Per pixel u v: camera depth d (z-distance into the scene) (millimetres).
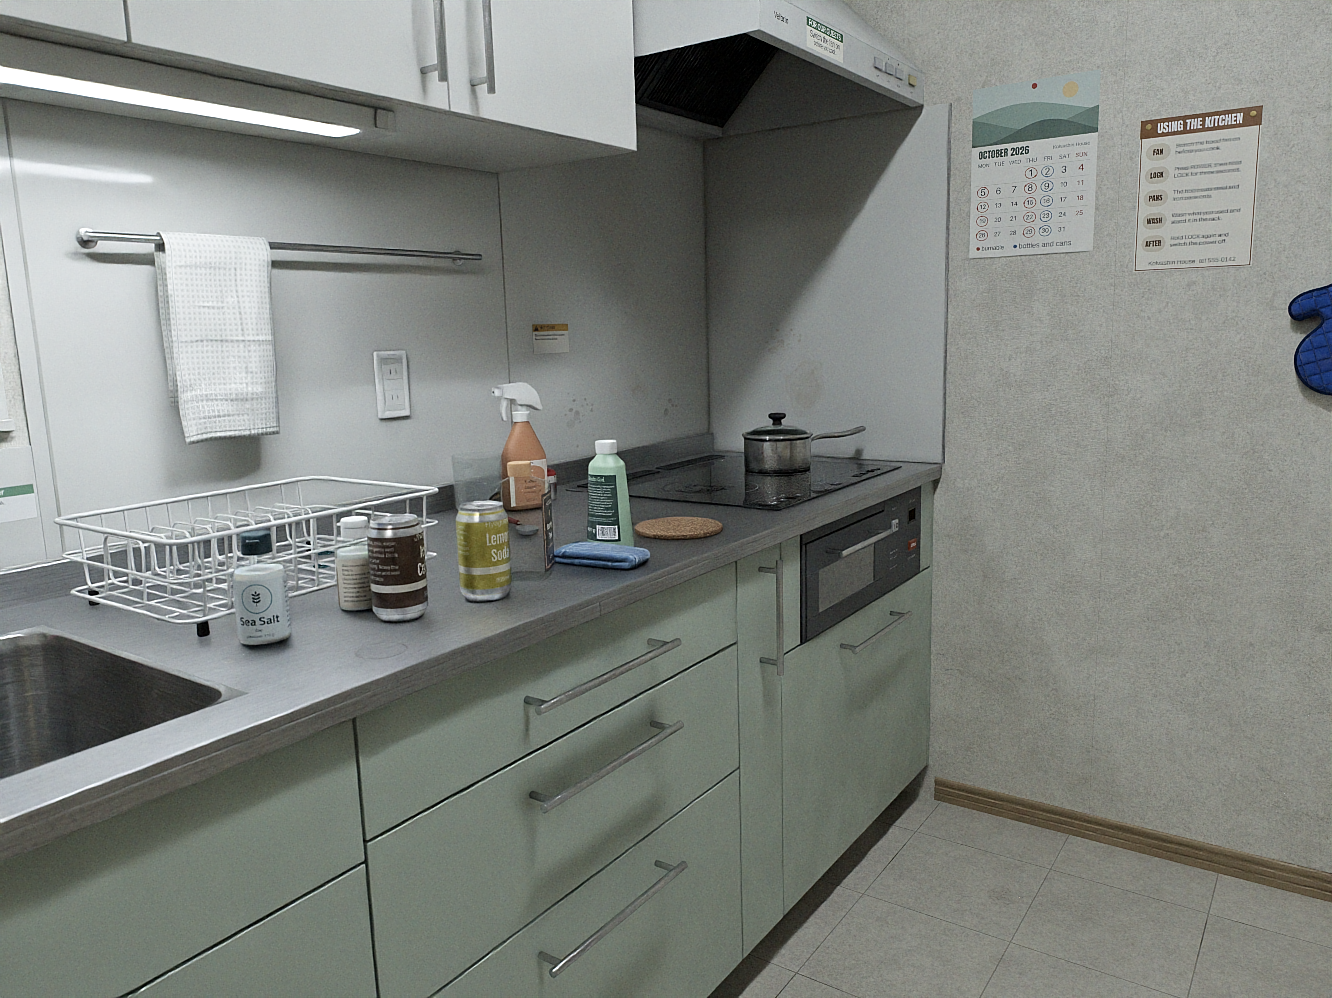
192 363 1406
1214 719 2058
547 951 1264
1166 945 1861
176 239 1378
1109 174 2014
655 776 1440
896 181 2266
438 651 1058
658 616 1416
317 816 957
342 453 1697
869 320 2356
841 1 2218
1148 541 2078
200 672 1013
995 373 2208
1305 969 1782
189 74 1133
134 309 1391
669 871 1424
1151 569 2084
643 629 1387
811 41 1732
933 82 2188
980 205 2168
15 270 1265
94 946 789
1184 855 2132
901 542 2170
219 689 970
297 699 930
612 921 1308
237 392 1466
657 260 2413
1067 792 2261
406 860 1055
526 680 1192
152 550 1306
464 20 1401
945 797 2432
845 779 2021
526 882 1220
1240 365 1932
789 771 1804
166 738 848
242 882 895
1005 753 2331
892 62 2027
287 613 1105
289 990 945
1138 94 1961
